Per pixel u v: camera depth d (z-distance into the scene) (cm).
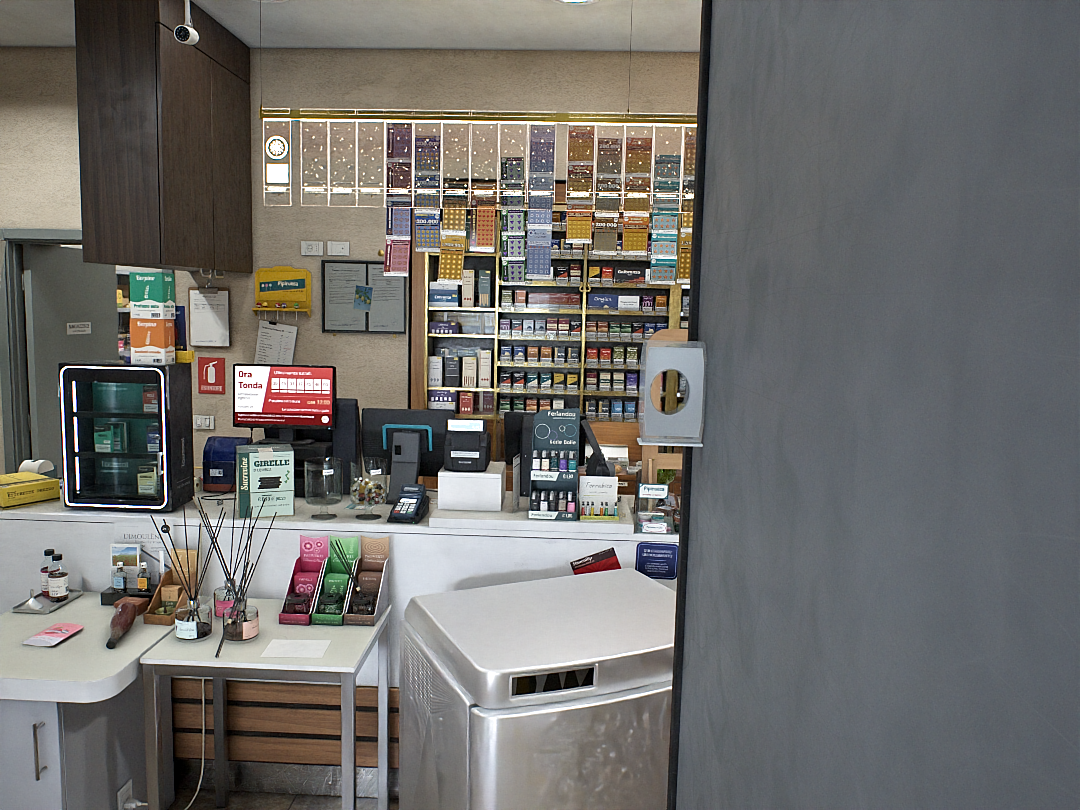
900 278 16.7
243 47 429.8
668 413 449.9
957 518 14.0
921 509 15.4
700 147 41.4
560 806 192.3
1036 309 11.8
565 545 285.7
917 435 15.7
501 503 300.7
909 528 15.9
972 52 13.9
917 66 16.1
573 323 451.7
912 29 16.4
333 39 422.4
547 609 225.8
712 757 35.2
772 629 25.9
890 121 17.4
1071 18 11.1
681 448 491.6
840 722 19.5
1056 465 11.2
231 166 419.2
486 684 187.8
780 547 25.3
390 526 287.5
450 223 330.1
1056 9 11.5
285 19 393.4
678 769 44.8
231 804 296.0
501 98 436.5
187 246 373.2
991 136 13.2
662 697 200.2
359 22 395.6
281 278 450.6
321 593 274.3
